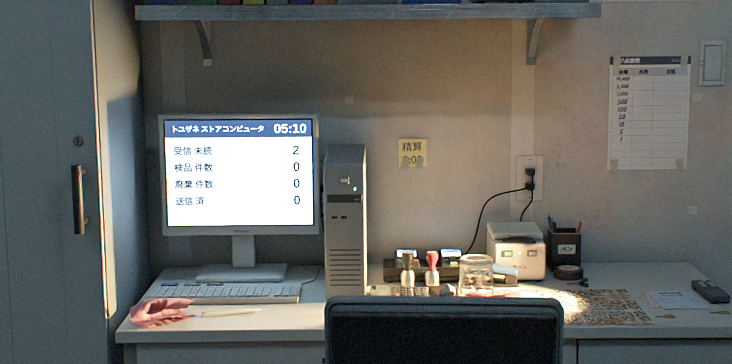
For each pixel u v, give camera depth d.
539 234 2.868
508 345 2.002
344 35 2.947
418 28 2.946
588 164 3.008
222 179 2.865
